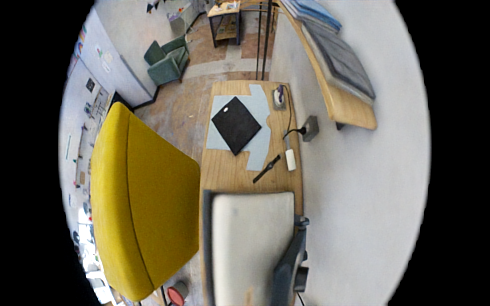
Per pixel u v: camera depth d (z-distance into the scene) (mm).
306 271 157
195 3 2623
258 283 138
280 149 711
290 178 659
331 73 143
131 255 167
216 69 2012
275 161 688
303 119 647
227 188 657
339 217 282
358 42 142
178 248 476
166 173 685
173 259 390
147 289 144
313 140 532
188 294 943
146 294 123
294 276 152
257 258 149
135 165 389
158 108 1848
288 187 645
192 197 960
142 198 372
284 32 802
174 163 855
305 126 545
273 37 2347
